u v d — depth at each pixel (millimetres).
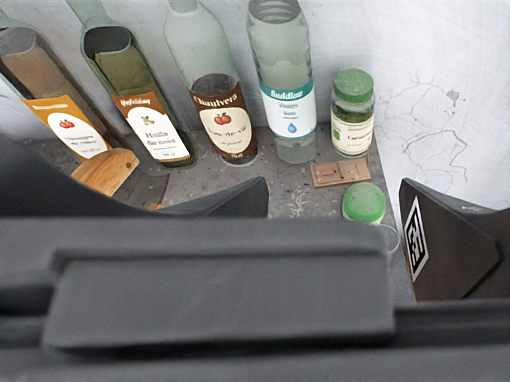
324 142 617
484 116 708
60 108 427
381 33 511
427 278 119
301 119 505
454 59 574
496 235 71
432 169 838
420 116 674
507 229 66
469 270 83
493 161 855
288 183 572
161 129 482
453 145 772
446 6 493
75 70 476
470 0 492
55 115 433
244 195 112
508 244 66
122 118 557
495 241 70
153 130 480
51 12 412
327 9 468
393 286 518
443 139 747
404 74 581
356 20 487
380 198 515
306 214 552
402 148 748
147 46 466
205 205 89
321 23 483
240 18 458
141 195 473
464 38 543
